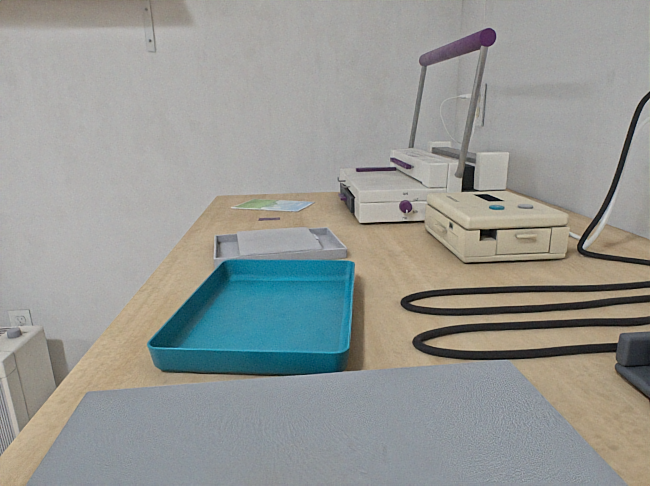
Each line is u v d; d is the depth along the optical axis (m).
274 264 0.561
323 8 1.403
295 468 0.251
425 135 1.531
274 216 0.903
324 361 0.348
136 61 1.408
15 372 1.364
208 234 0.781
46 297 1.597
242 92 1.454
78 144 1.464
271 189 1.546
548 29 0.965
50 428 0.306
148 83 1.428
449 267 0.596
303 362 0.350
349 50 1.441
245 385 0.328
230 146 1.498
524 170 1.087
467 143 0.772
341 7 1.406
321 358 0.347
